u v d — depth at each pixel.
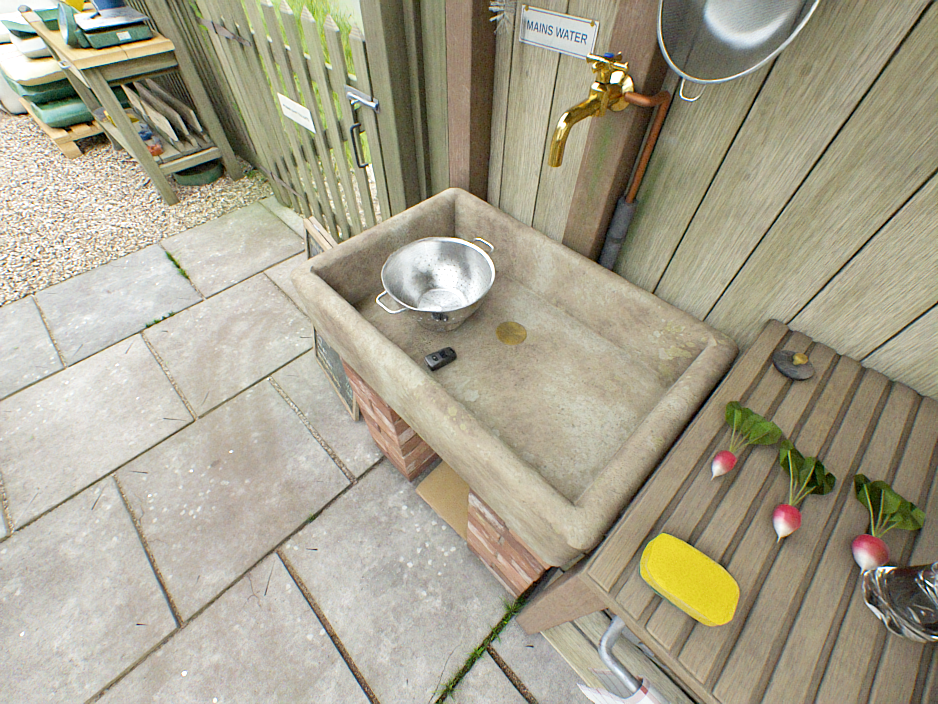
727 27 0.557
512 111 0.886
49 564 1.256
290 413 1.591
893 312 0.600
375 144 1.381
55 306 1.952
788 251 0.654
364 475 1.455
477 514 0.932
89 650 1.123
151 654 1.131
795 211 0.618
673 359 0.784
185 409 1.605
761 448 0.568
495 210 0.952
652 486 0.534
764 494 0.534
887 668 0.416
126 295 2.002
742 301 0.753
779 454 0.564
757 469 0.549
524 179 0.969
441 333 0.896
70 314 1.919
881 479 0.541
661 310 0.756
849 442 0.574
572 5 0.682
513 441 0.735
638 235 0.833
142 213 2.442
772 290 0.705
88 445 1.505
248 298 1.992
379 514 1.355
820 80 0.522
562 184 0.898
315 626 1.159
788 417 0.599
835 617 0.449
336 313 0.745
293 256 2.215
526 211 1.022
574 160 0.843
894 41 0.462
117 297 1.993
